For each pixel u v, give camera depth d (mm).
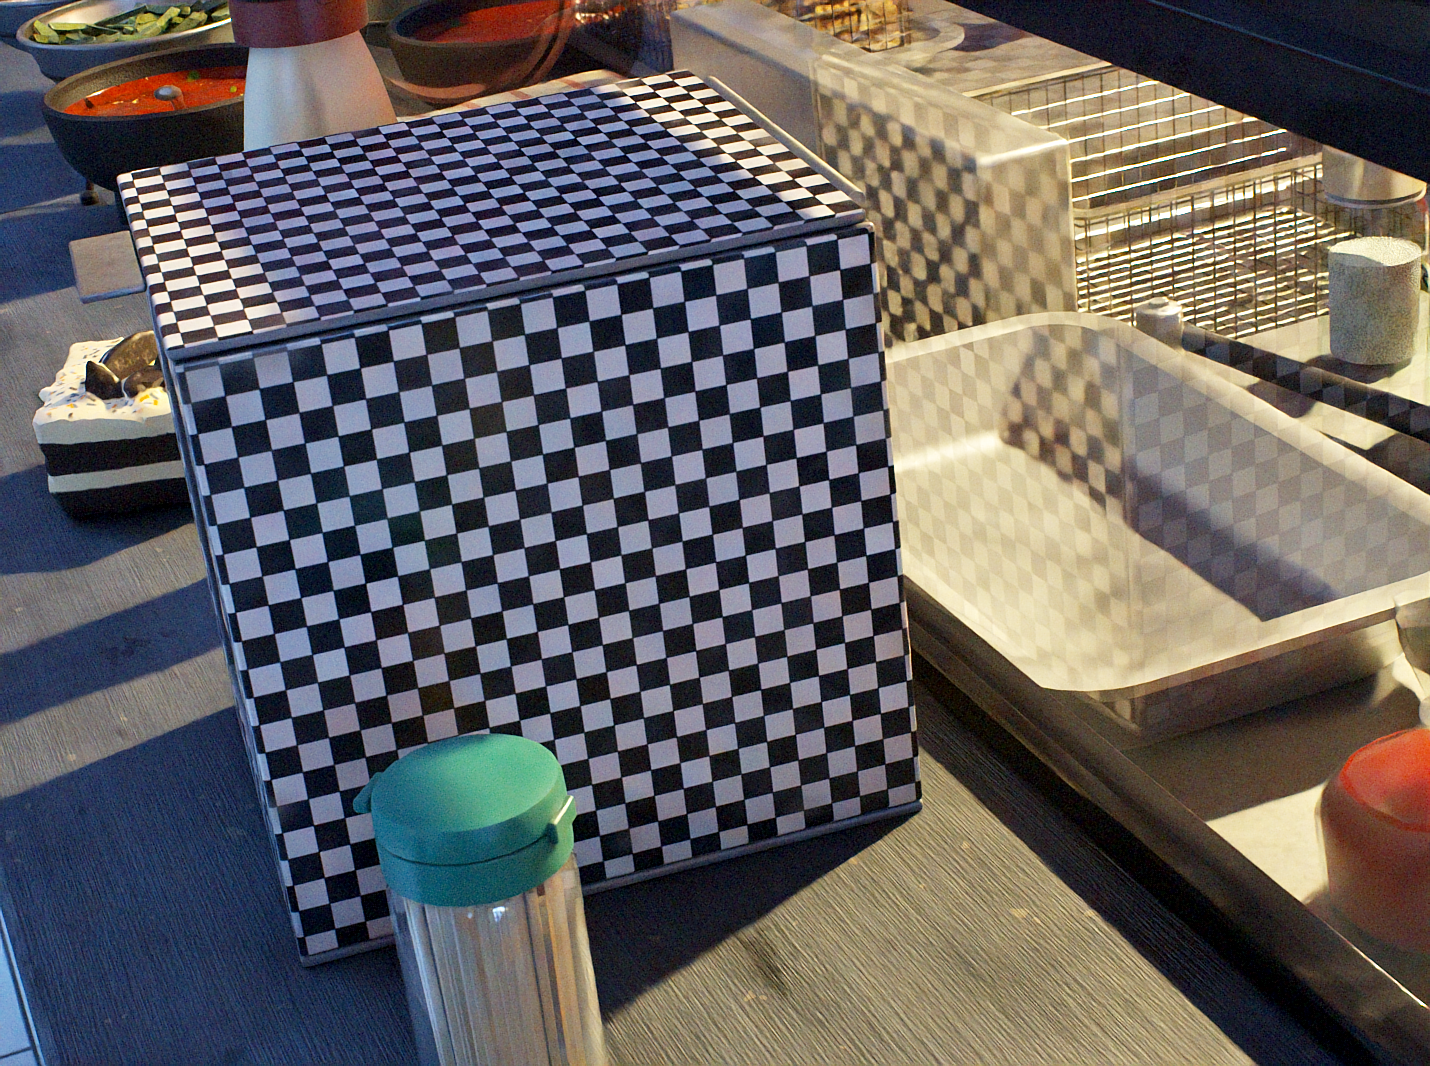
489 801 484
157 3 1267
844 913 578
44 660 743
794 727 594
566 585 563
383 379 532
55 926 610
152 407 811
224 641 667
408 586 552
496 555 555
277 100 710
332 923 579
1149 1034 525
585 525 558
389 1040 553
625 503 559
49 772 681
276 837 566
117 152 1061
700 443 559
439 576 553
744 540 571
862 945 566
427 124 649
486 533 552
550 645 567
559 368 542
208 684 717
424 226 571
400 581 551
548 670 569
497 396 540
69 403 817
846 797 606
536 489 551
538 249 546
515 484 550
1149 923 561
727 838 601
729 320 549
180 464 822
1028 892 577
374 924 582
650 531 563
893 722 601
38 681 731
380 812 486
